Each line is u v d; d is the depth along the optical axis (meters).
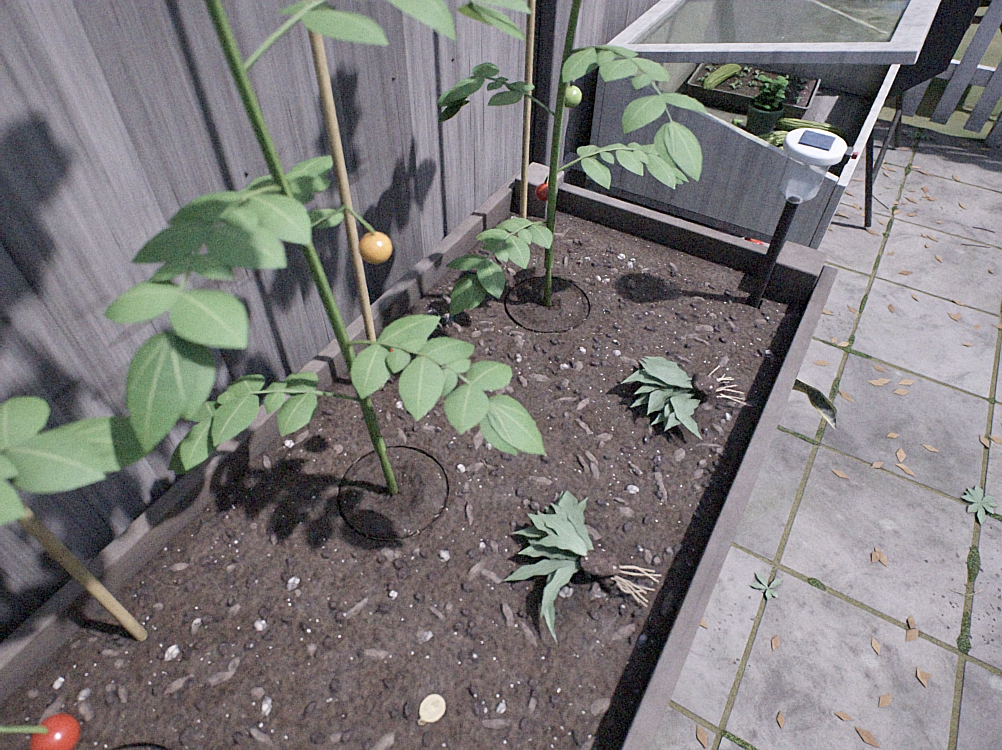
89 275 0.651
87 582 0.613
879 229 2.485
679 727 1.325
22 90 0.536
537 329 1.051
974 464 1.761
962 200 2.621
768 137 1.710
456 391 0.581
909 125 3.038
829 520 1.645
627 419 0.922
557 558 0.757
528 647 0.709
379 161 0.976
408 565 0.772
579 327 1.049
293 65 0.766
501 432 0.584
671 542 0.794
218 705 0.669
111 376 0.721
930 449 1.791
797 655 1.422
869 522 1.642
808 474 1.740
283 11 0.433
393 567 0.771
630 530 0.803
